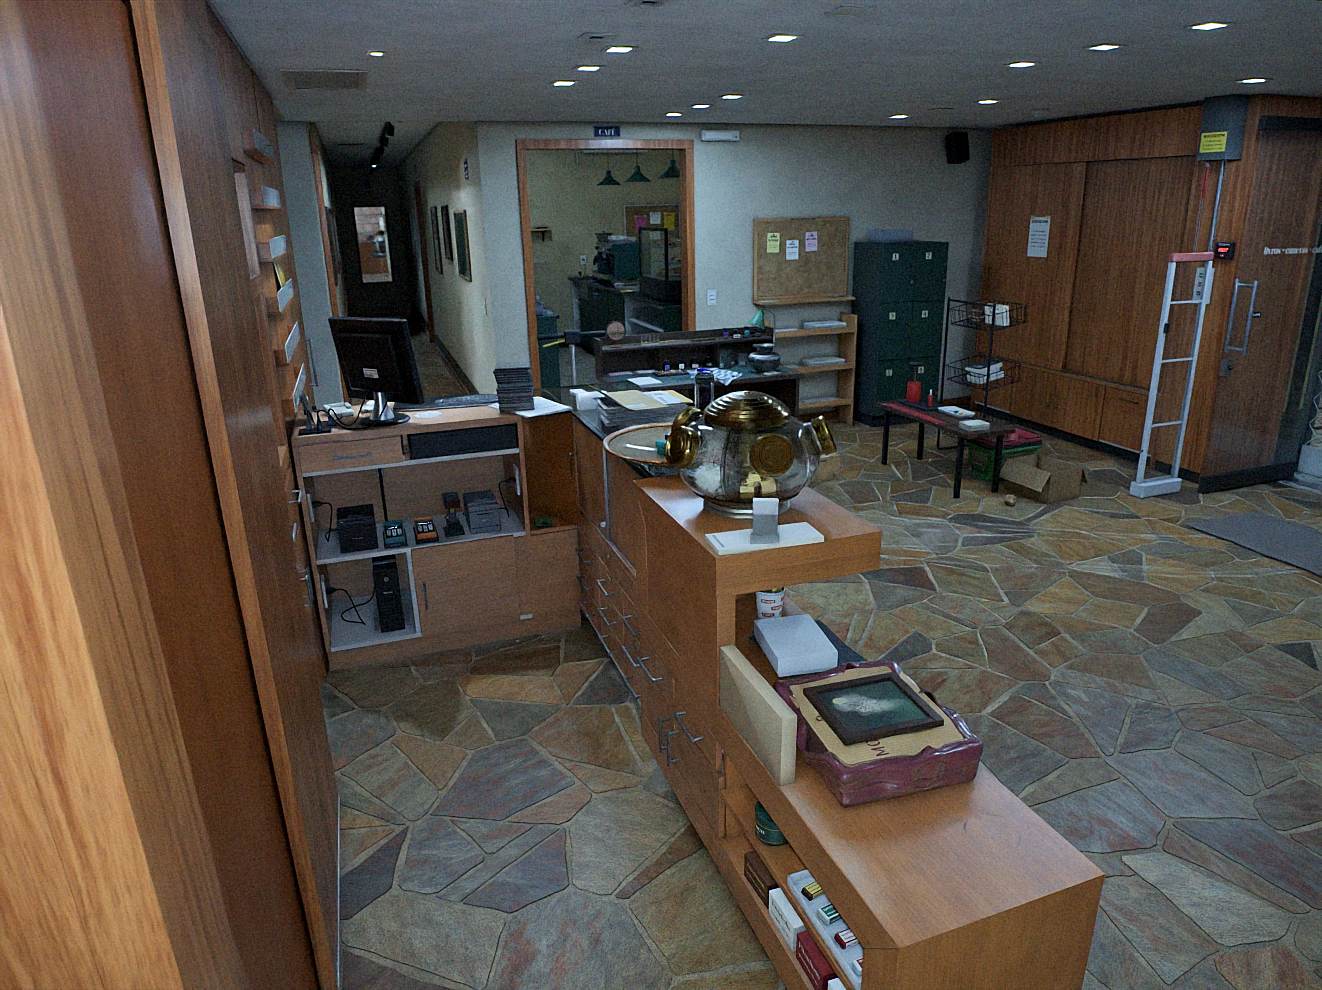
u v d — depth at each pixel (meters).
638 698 3.027
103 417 0.890
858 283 6.977
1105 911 2.204
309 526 3.260
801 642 2.260
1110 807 2.589
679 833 2.541
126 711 0.840
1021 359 6.899
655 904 2.276
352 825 2.592
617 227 11.368
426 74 3.748
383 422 3.293
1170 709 3.081
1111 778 2.721
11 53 0.739
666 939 2.163
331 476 3.689
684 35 3.045
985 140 7.097
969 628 3.724
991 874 1.555
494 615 3.610
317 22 2.658
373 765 2.878
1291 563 4.254
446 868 2.415
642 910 2.257
